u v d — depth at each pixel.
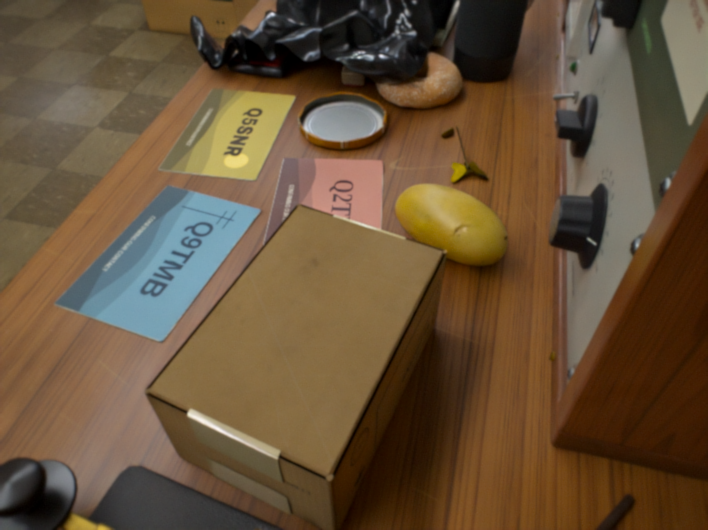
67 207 1.601
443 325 0.381
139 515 0.284
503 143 0.524
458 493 0.304
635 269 0.225
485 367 0.358
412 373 0.356
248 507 0.300
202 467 0.310
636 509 0.298
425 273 0.317
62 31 2.363
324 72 0.616
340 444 0.248
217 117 0.554
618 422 0.287
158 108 1.952
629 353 0.248
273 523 0.294
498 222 0.394
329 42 0.539
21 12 2.494
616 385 0.266
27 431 0.330
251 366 0.276
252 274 0.317
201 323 0.297
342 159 0.506
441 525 0.293
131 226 0.448
